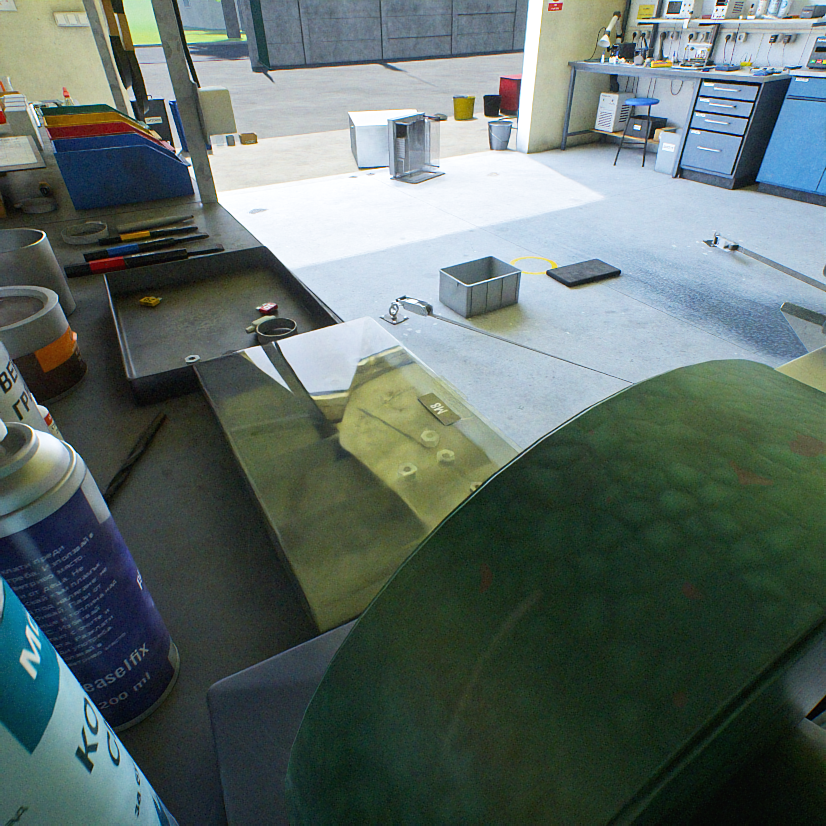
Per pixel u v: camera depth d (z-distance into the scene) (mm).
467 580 94
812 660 80
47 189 1031
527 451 104
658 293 3337
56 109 1315
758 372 122
